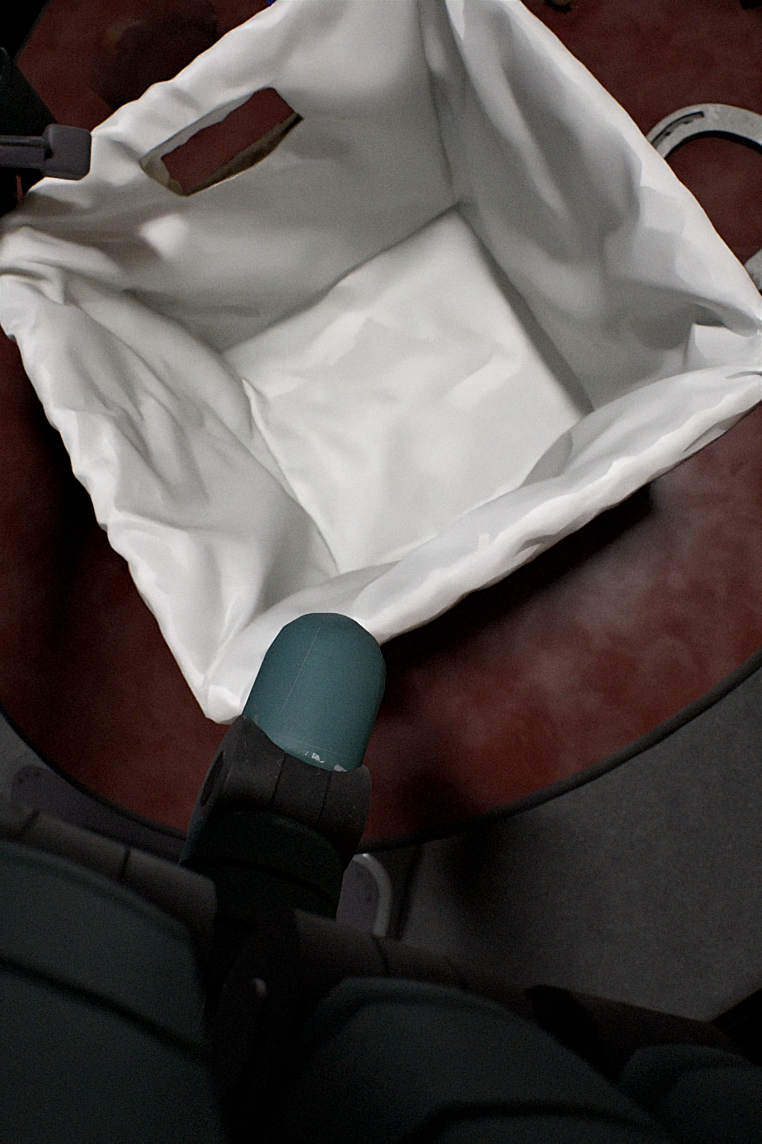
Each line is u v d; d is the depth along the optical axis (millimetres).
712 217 402
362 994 51
